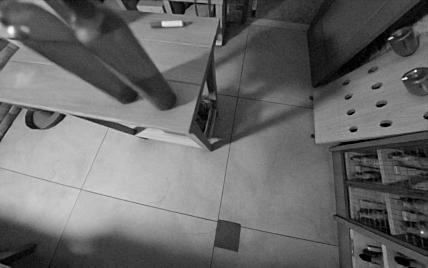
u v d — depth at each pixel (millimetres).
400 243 602
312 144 1179
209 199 1049
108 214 1021
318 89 1266
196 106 364
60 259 927
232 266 911
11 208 1036
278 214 1009
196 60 408
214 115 1074
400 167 733
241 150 1170
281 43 1572
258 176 1099
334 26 1140
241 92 1359
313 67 1379
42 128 1206
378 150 775
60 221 1007
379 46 1154
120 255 936
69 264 917
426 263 509
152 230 985
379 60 843
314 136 1182
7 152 1190
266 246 946
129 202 1047
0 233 978
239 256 929
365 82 894
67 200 1056
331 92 1126
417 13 907
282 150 1166
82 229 988
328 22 1227
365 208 891
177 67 400
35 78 398
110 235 976
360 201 895
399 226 656
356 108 912
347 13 1008
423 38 669
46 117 1294
